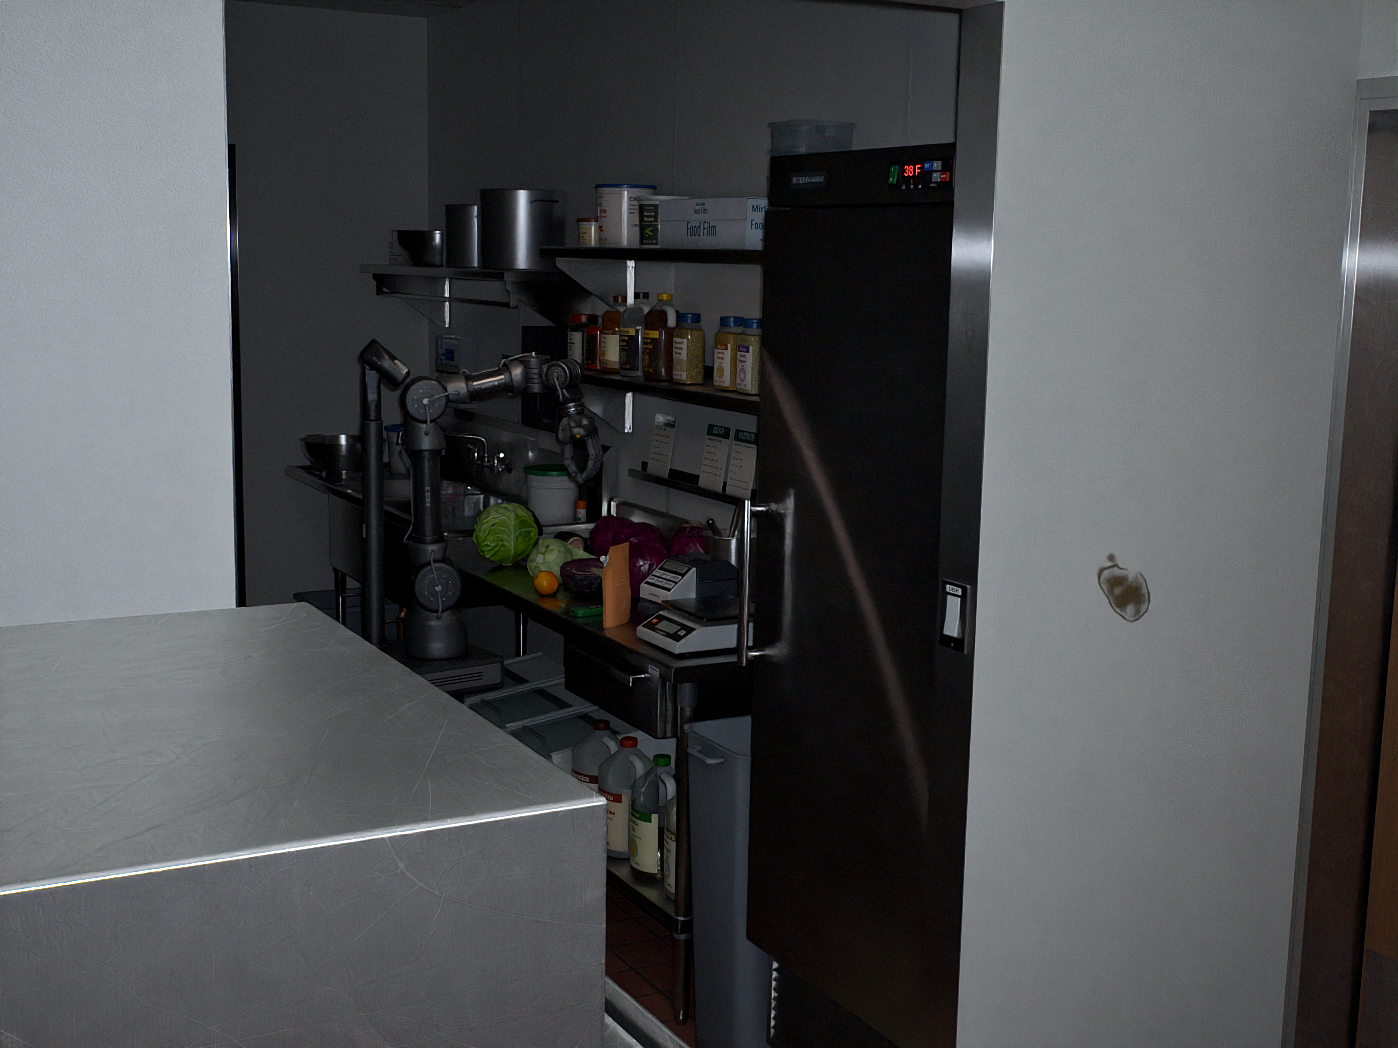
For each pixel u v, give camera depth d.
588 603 4.498
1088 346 2.822
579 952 0.778
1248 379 3.010
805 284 3.281
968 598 2.796
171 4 2.050
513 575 4.864
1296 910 3.263
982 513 2.765
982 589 2.789
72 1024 0.671
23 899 0.654
